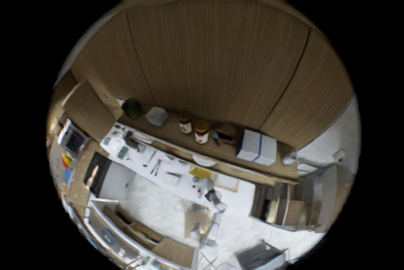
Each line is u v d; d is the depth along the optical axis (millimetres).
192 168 1313
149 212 1700
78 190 1209
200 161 843
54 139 727
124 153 1465
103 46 422
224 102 622
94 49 434
